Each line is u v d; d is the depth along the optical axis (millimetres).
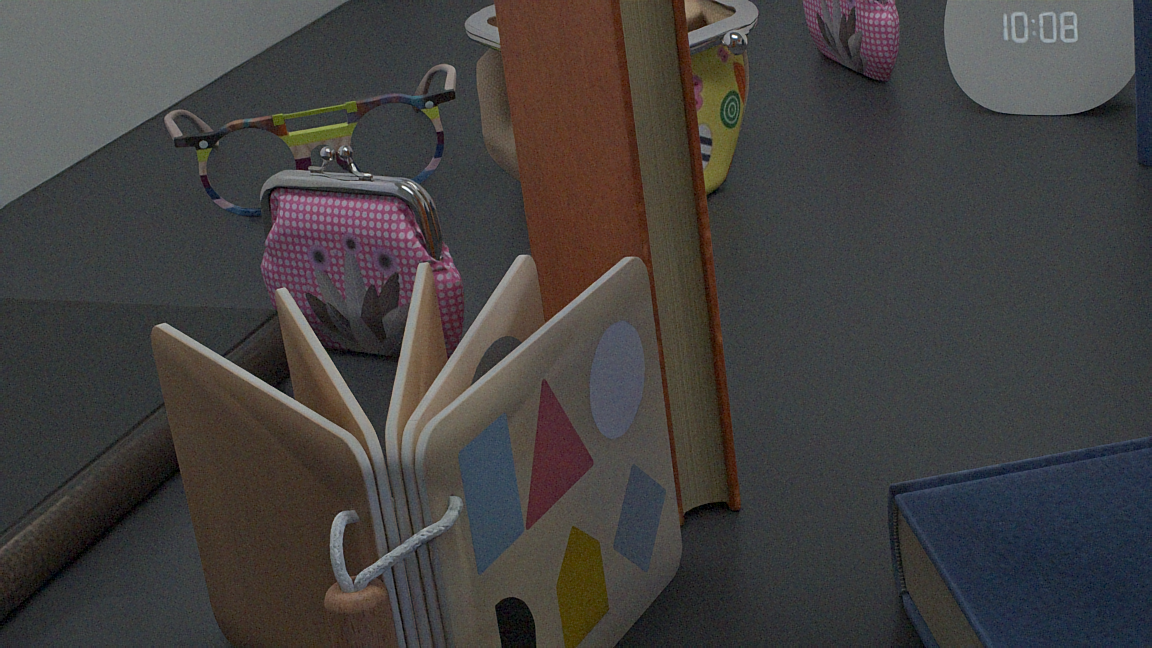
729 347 831
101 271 1006
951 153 1005
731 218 963
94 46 1183
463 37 1314
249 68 1312
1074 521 593
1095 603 553
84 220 1079
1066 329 807
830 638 628
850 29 1120
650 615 654
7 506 730
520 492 581
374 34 1349
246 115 1217
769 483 723
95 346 856
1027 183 955
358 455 537
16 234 1073
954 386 774
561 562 605
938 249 897
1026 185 953
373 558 549
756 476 729
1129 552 574
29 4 1129
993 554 582
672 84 651
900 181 979
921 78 1118
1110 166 962
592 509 619
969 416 750
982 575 573
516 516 580
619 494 634
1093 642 536
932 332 820
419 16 1377
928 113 1064
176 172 1134
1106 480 612
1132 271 849
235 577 644
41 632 693
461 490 553
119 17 1203
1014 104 1042
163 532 748
